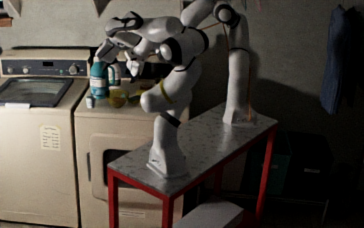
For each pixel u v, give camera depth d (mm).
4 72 3380
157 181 2182
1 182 3273
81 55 3238
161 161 2212
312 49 3032
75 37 3361
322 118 3309
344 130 3317
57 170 3124
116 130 2848
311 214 3457
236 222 2990
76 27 3314
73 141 3010
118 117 2796
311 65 3101
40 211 3352
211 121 2685
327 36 2947
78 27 3311
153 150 2247
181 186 2144
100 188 3070
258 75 3243
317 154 3442
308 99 3253
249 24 3042
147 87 3064
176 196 2147
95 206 3206
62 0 3210
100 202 3178
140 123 2790
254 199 3639
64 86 3120
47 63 3277
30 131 2992
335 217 3414
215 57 3239
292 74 3176
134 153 2398
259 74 3237
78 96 3038
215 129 2601
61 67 3277
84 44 3380
